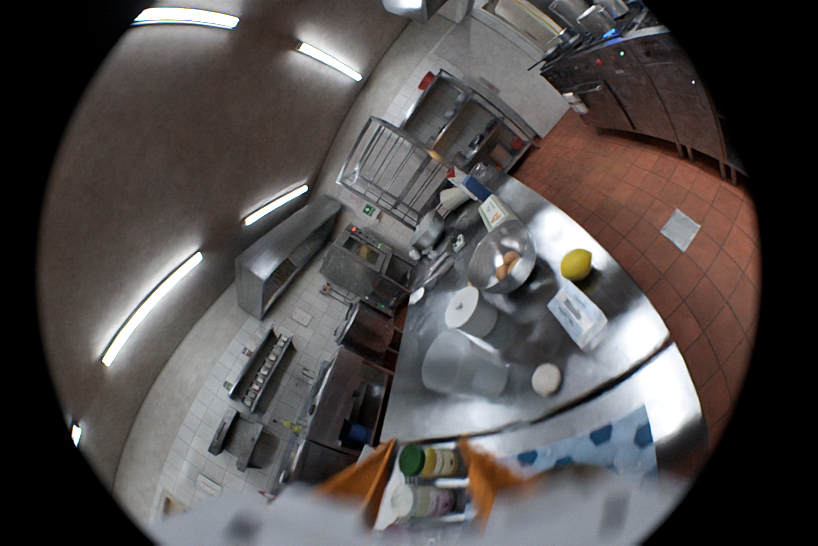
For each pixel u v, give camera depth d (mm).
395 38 1856
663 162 440
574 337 229
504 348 391
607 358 180
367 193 3682
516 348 362
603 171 1042
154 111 327
